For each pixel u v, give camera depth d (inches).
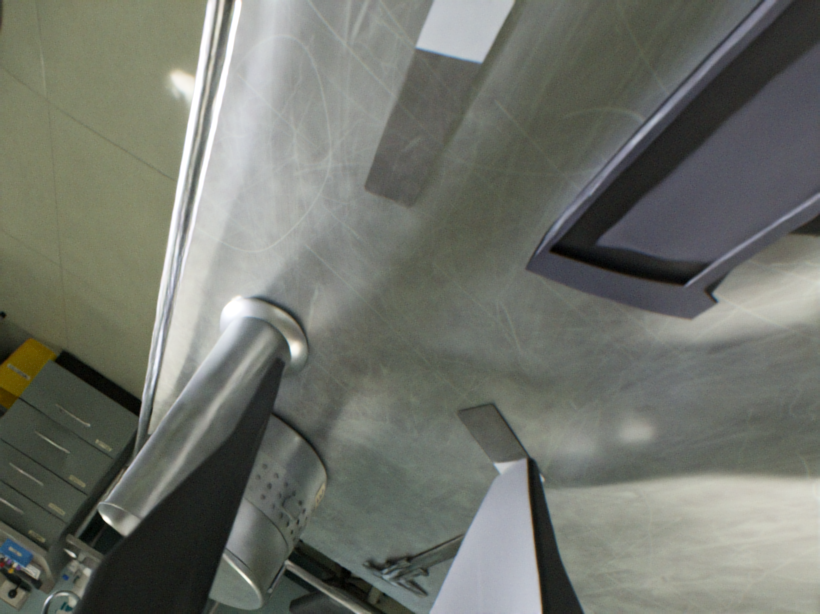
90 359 95.91
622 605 17.20
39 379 94.07
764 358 10.18
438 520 18.97
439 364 13.43
